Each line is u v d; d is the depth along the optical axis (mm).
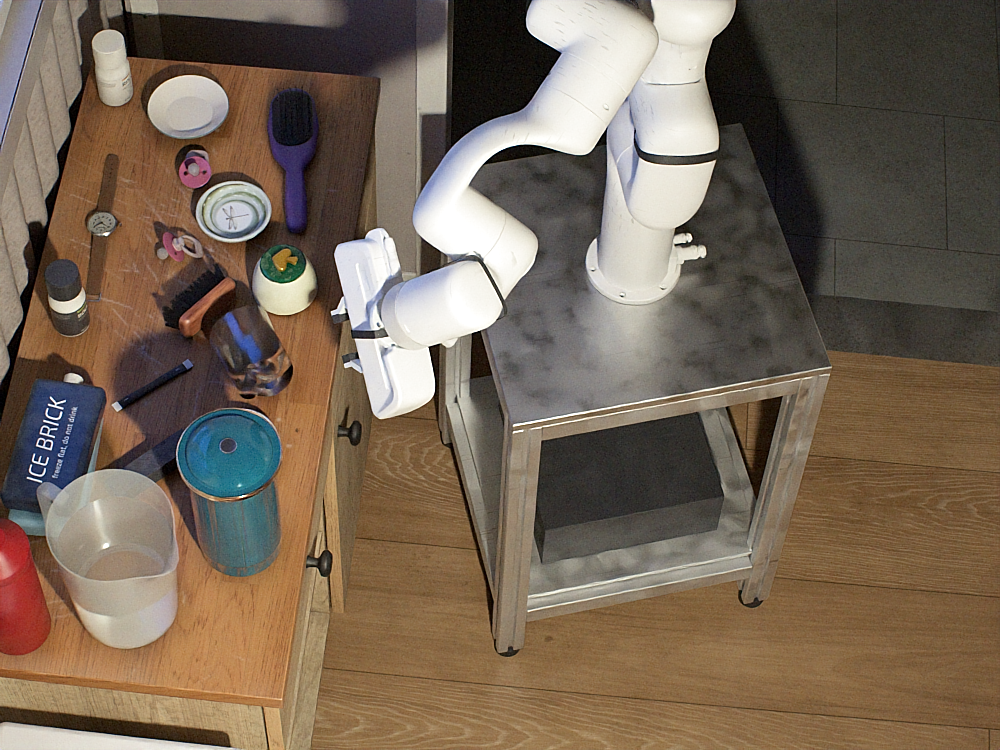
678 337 2995
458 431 3529
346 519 3289
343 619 3503
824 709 3445
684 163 2675
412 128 3464
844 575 3571
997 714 3447
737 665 3481
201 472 2494
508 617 3363
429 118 3428
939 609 3543
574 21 2453
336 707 3423
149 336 2837
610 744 3404
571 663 3475
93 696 2641
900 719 3439
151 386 2790
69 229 2923
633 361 2972
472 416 3532
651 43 2458
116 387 2795
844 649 3501
